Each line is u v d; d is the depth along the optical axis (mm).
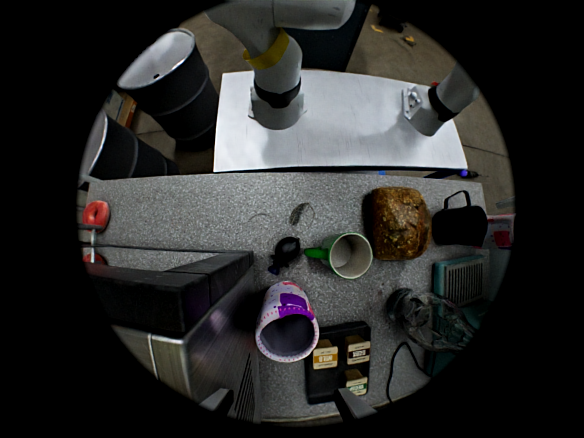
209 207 378
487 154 1595
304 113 531
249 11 191
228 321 166
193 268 148
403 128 556
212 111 1061
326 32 960
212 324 125
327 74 565
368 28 1735
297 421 308
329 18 204
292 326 306
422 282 390
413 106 532
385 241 337
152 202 368
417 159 542
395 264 391
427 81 1662
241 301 230
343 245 381
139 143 822
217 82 1429
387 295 379
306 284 370
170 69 615
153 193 371
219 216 377
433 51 1805
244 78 537
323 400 311
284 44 281
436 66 1743
